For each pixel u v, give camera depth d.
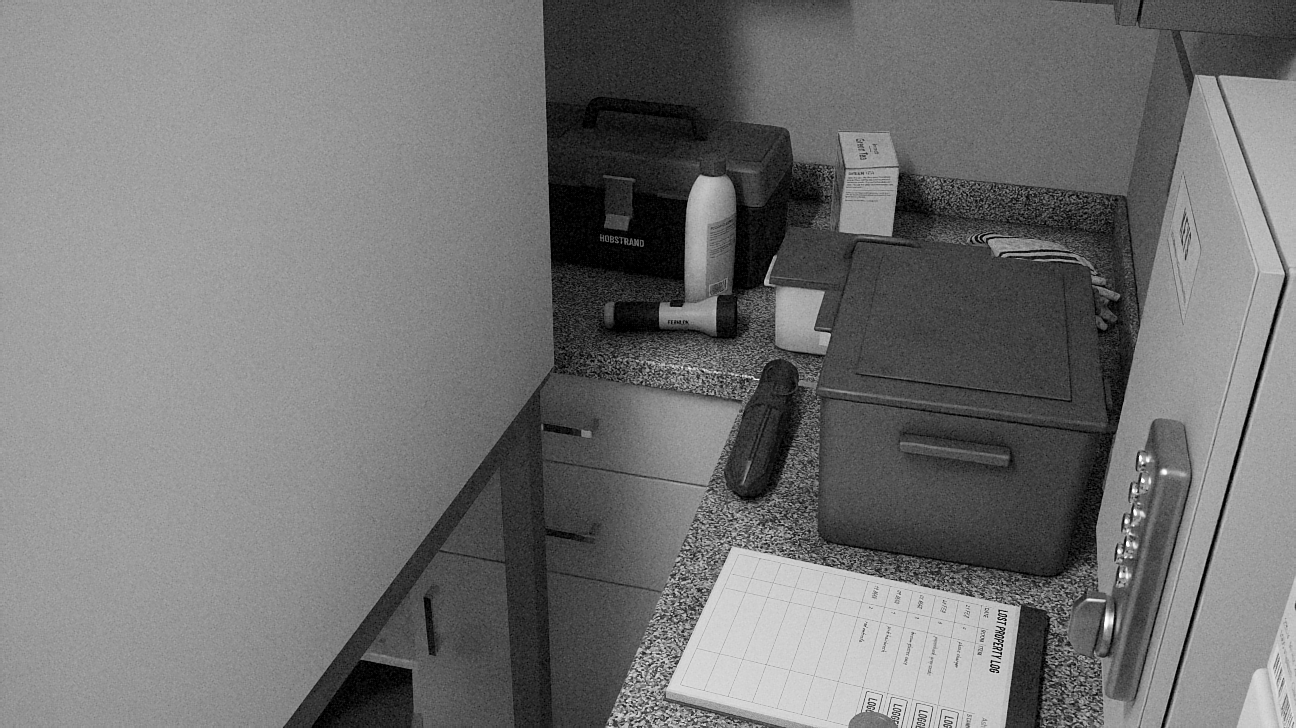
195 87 0.810
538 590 1.697
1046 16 1.856
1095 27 1.845
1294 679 0.480
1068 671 1.125
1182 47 1.570
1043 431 1.153
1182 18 0.946
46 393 0.722
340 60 0.976
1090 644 0.729
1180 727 0.688
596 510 1.764
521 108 1.345
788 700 1.075
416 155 1.124
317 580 1.064
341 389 1.055
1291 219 0.613
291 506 1.004
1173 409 0.724
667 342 1.649
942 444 1.172
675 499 1.718
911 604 1.184
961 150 1.981
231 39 0.839
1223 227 0.654
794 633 1.148
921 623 1.161
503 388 1.415
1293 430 0.593
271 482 0.970
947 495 1.214
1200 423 0.640
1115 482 0.922
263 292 0.921
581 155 1.767
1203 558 0.638
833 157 2.043
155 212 0.790
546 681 1.794
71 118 0.709
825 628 1.154
